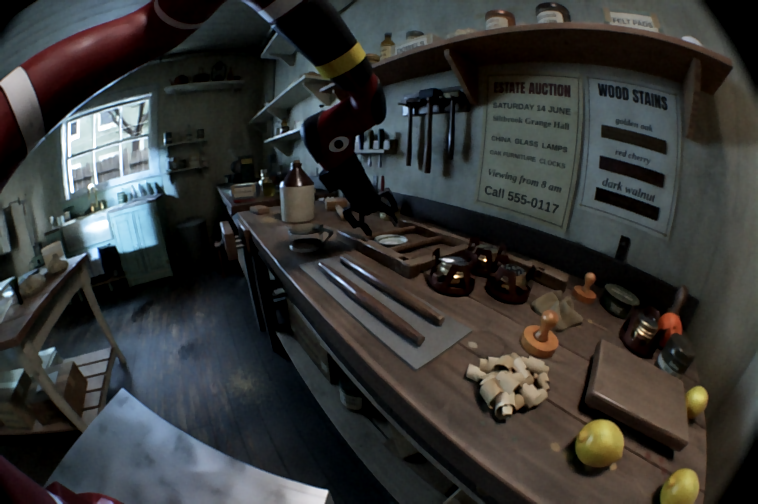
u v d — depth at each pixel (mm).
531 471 147
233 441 852
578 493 103
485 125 682
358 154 1296
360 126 456
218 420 939
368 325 373
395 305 425
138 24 122
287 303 1242
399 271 548
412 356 312
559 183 541
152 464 136
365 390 458
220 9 1142
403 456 677
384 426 834
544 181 579
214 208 2861
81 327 1233
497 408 223
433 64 673
